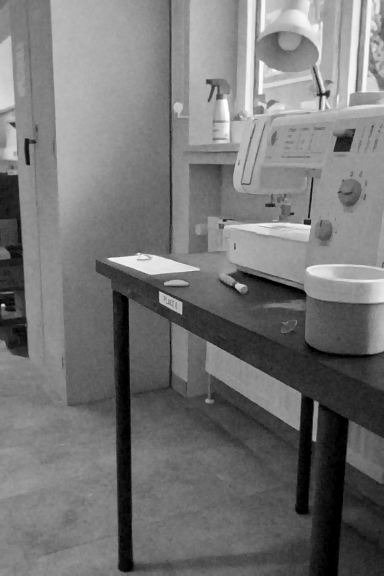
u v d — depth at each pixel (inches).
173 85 89.70
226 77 87.75
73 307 89.57
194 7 83.33
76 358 91.42
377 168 31.59
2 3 198.54
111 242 90.33
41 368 106.17
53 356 97.08
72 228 87.09
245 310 33.16
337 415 25.86
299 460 63.19
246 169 42.48
